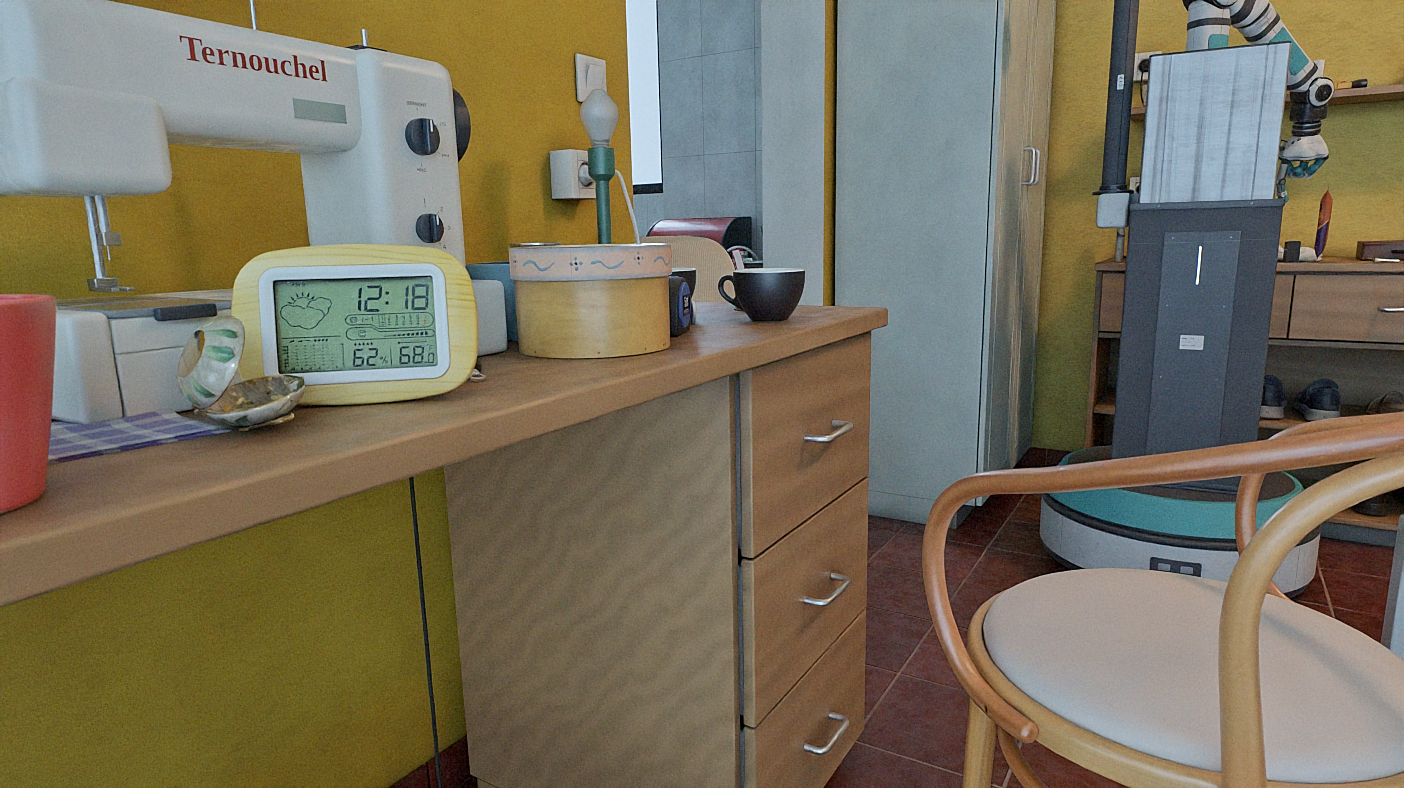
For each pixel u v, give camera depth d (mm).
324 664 1125
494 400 611
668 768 1072
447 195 821
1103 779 1329
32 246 809
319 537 1102
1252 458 566
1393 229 2397
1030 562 2187
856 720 1333
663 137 3625
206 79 633
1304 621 877
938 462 2429
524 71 1350
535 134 1384
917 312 2383
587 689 1125
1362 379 2480
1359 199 2425
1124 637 846
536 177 1394
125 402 560
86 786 889
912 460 2470
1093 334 2486
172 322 580
